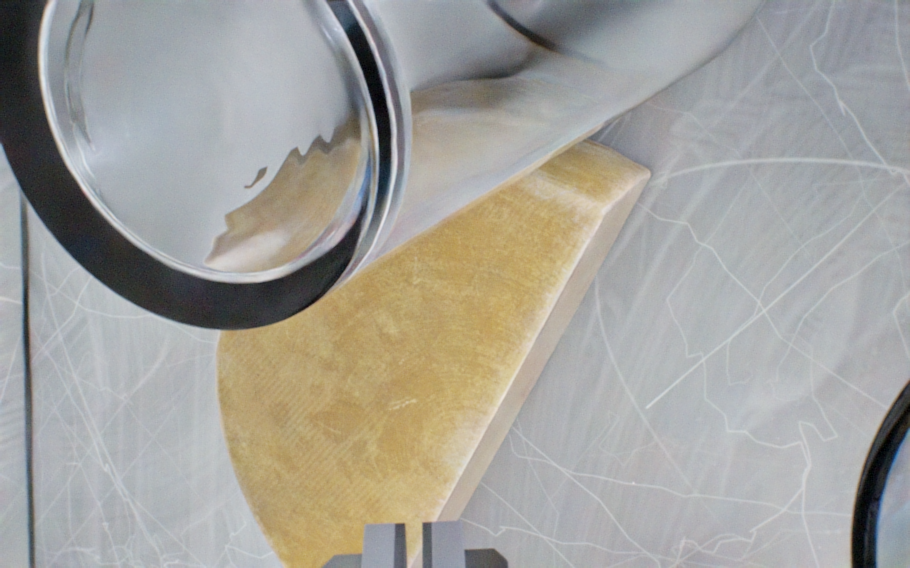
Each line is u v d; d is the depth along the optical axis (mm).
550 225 346
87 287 447
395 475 388
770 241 357
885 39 330
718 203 359
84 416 467
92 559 489
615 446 396
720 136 353
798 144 346
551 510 411
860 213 346
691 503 393
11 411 467
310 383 388
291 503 406
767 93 344
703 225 363
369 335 376
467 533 425
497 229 352
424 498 387
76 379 462
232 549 463
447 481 382
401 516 392
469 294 360
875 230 346
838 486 375
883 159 340
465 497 408
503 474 413
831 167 345
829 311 358
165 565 477
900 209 342
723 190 357
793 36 337
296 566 414
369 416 384
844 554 381
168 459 460
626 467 397
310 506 404
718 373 376
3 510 478
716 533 393
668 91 353
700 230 363
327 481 398
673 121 356
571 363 391
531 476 410
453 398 372
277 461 403
